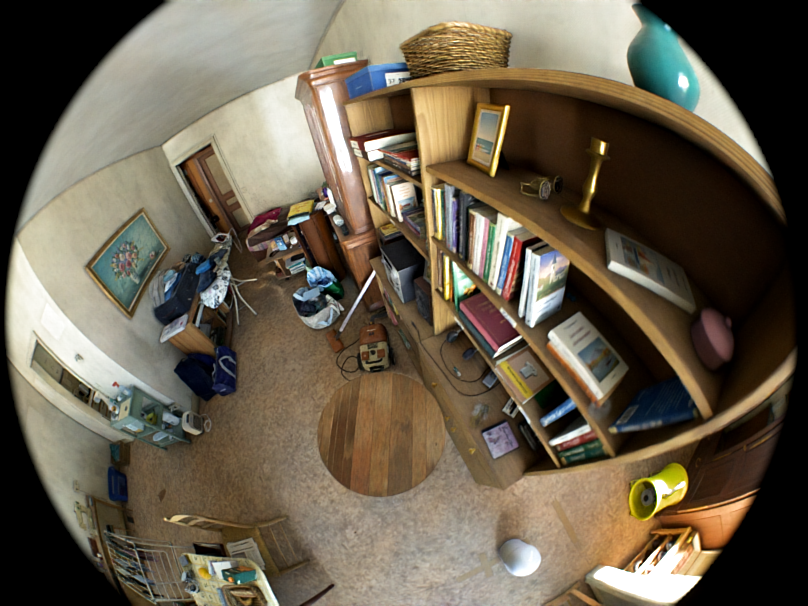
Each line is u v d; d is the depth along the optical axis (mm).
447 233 665
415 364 1938
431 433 1253
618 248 253
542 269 397
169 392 1610
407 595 851
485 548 1029
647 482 845
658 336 179
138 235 1539
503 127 375
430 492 1364
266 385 2075
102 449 1117
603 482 1083
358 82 656
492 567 917
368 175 1241
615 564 557
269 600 432
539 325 491
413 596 842
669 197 196
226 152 2665
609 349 379
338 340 2250
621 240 264
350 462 1197
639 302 208
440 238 734
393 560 1057
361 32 689
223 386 1936
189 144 2171
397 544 1138
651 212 250
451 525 1187
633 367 373
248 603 369
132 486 1174
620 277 238
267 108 2465
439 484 1392
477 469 1067
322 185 3660
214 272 2069
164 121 1130
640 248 248
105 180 821
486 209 500
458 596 800
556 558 824
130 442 1608
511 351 739
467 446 1077
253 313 2766
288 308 2707
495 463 804
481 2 197
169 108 930
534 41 220
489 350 729
